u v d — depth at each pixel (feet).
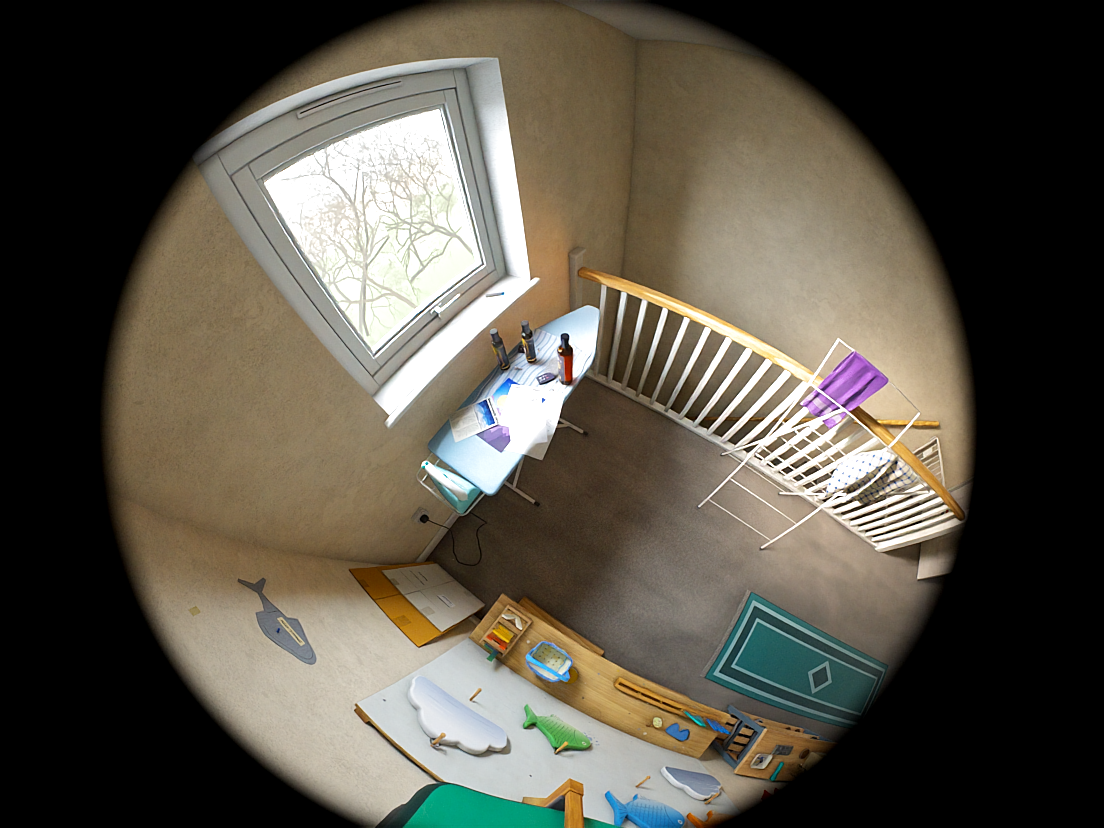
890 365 3.357
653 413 6.810
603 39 1.612
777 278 4.515
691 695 3.574
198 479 1.246
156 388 0.771
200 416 1.174
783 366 3.544
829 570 4.137
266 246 1.370
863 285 2.968
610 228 5.365
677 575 4.938
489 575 5.351
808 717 2.325
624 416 6.849
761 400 4.412
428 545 5.457
